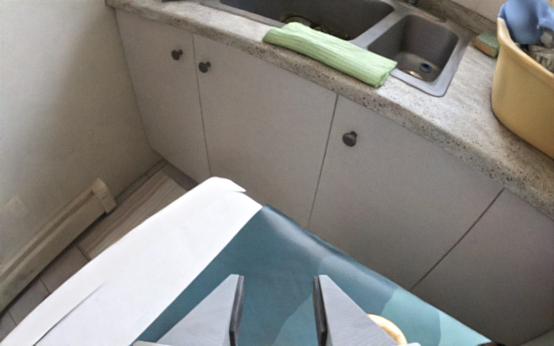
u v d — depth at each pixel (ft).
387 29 2.537
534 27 1.459
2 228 3.236
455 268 2.487
